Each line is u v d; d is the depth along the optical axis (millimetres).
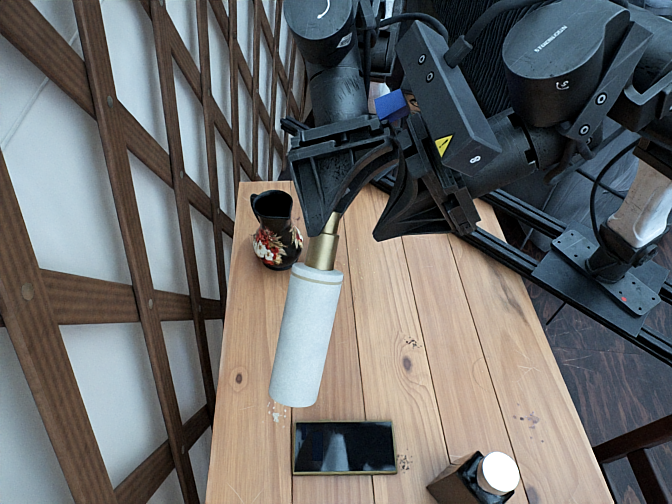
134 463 650
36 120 459
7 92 420
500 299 816
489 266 865
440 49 302
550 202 1579
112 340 611
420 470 626
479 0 1807
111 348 606
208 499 595
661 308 1728
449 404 688
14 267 354
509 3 265
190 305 932
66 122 518
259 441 645
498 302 812
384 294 816
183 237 873
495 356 742
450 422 670
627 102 307
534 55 265
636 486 1319
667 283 815
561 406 691
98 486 459
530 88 270
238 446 639
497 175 338
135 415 669
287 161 2230
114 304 563
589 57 248
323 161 422
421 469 627
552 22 267
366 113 425
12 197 358
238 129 1343
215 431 652
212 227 1238
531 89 270
